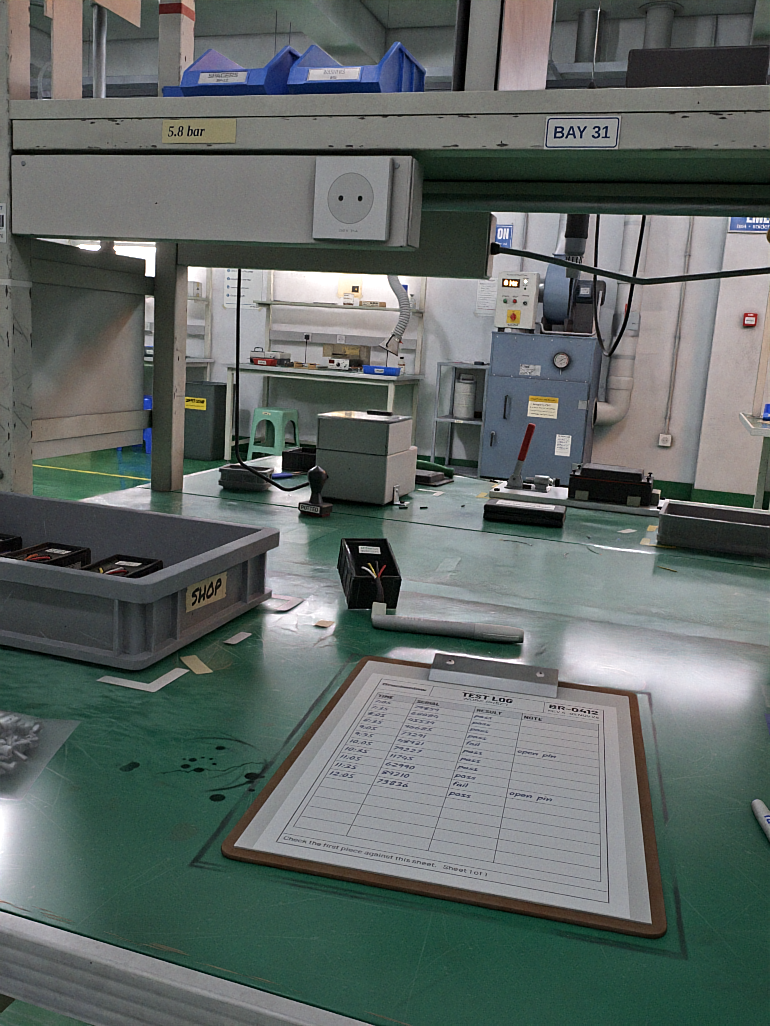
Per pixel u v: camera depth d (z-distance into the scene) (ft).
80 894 1.421
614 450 23.363
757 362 21.173
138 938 1.328
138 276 4.630
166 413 4.855
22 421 3.760
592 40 21.396
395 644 2.683
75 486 19.476
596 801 1.794
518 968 1.318
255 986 1.248
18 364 3.699
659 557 4.096
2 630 2.443
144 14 23.669
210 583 2.647
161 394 4.847
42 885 1.437
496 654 2.654
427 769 1.882
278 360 24.216
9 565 2.374
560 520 4.616
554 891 1.487
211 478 5.418
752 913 1.486
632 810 1.770
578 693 2.357
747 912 1.488
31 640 2.393
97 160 3.398
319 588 3.222
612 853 1.611
